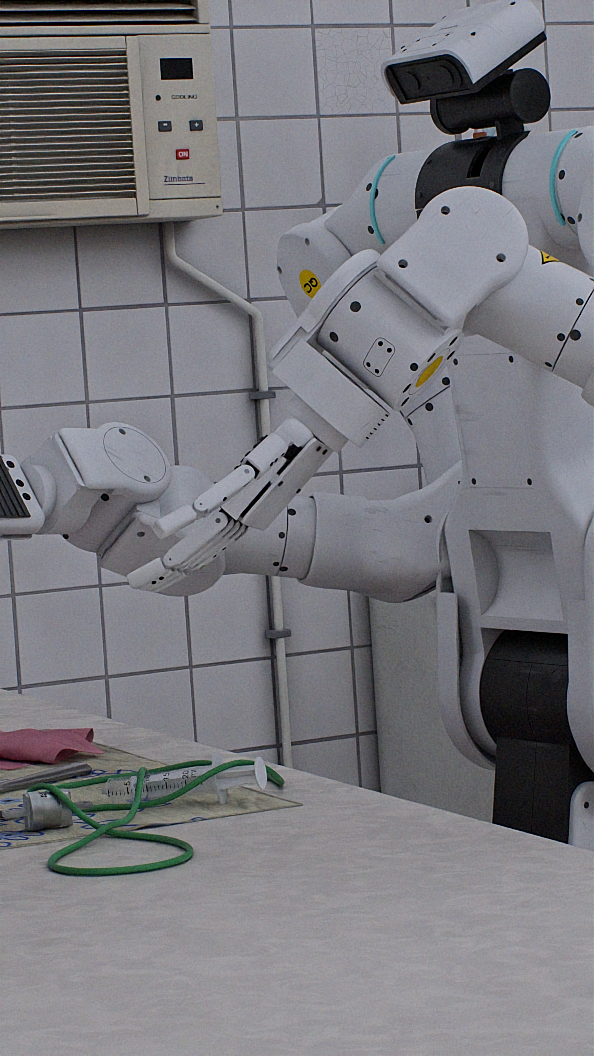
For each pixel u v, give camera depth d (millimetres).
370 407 1970
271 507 2005
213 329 4512
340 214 2503
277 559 2489
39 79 4214
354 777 4657
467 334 2038
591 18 4798
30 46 4205
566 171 2254
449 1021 1396
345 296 1964
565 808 2388
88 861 1892
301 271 2544
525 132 2335
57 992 1514
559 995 1434
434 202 1975
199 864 1856
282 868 1823
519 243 1968
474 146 2369
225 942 1611
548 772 2407
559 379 2361
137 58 4281
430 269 1954
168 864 1849
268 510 2004
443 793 4456
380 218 2453
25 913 1732
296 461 1963
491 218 1973
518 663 2430
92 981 1535
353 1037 1377
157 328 4469
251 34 4520
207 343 4508
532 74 2338
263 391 4526
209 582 2477
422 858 1826
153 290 4463
